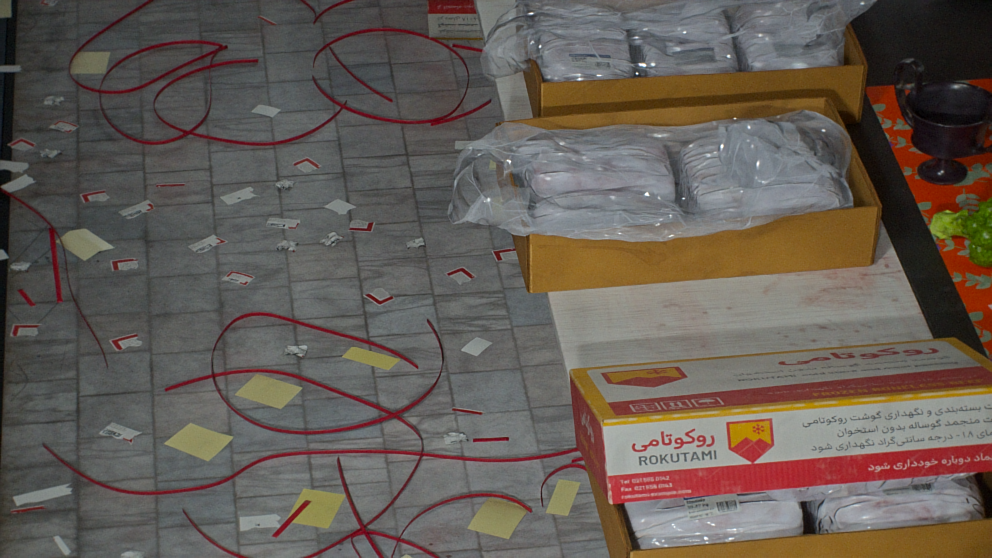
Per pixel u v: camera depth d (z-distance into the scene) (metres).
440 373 5.387
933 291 4.367
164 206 5.915
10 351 5.483
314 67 6.398
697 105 4.573
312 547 4.979
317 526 5.027
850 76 4.695
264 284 5.669
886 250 4.464
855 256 4.401
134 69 6.397
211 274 5.701
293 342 5.501
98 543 4.993
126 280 5.685
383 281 5.675
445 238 5.804
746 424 3.652
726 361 3.993
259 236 5.816
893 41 5.024
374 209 5.899
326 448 5.218
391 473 5.154
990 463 3.698
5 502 5.092
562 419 5.286
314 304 5.609
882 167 4.671
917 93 4.562
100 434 5.259
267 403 5.335
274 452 5.209
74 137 6.151
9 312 5.594
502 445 5.221
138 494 5.106
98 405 5.334
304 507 5.071
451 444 5.225
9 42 6.506
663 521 3.732
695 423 3.645
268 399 5.345
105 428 5.273
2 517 5.056
